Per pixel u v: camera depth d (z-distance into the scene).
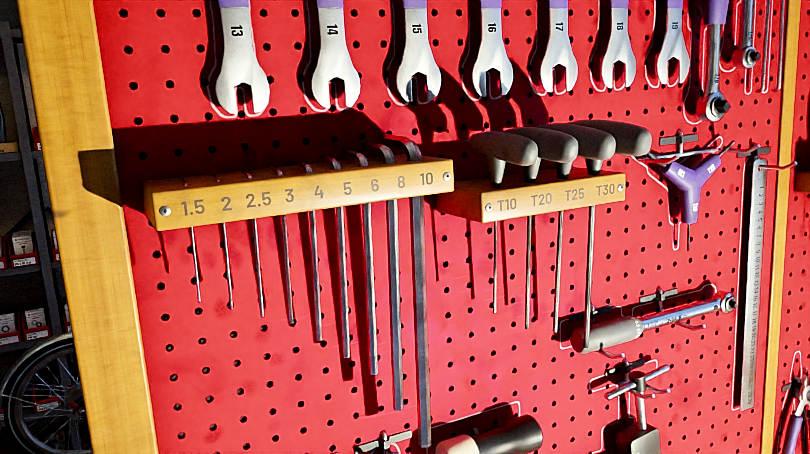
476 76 0.595
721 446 0.863
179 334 0.526
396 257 0.534
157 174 0.500
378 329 0.607
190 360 0.534
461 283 0.639
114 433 0.492
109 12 0.468
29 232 3.047
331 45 0.530
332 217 0.569
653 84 0.709
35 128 3.142
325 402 0.594
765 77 0.787
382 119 0.575
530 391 0.701
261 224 0.542
